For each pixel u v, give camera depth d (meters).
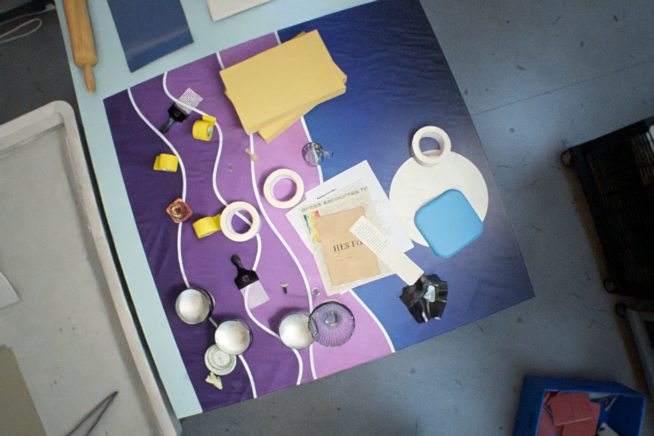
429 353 2.018
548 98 2.073
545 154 2.061
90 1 1.194
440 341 2.021
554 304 2.028
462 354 2.018
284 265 1.157
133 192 1.166
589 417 1.894
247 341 1.105
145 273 1.157
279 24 1.188
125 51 1.178
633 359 2.015
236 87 1.081
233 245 1.159
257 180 1.167
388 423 2.003
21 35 2.083
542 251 2.040
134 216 1.163
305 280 1.156
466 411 2.005
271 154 1.170
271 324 1.150
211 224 1.121
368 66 1.181
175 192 1.166
